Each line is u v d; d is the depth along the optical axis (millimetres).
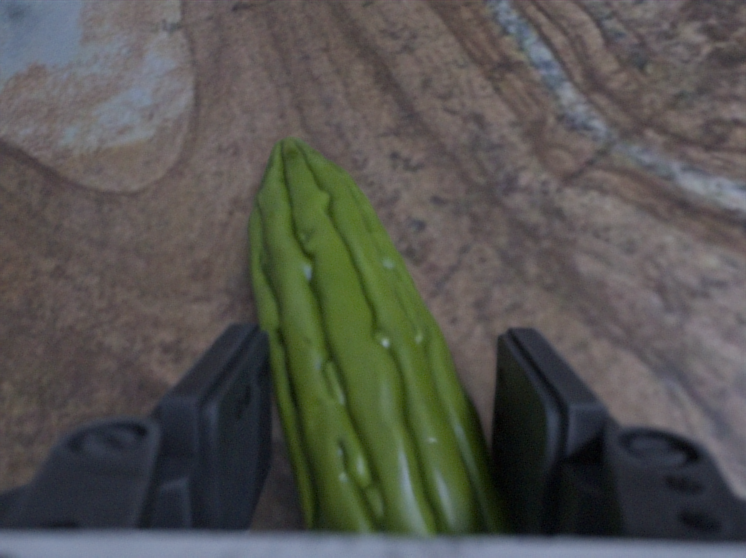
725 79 154
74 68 222
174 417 77
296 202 130
